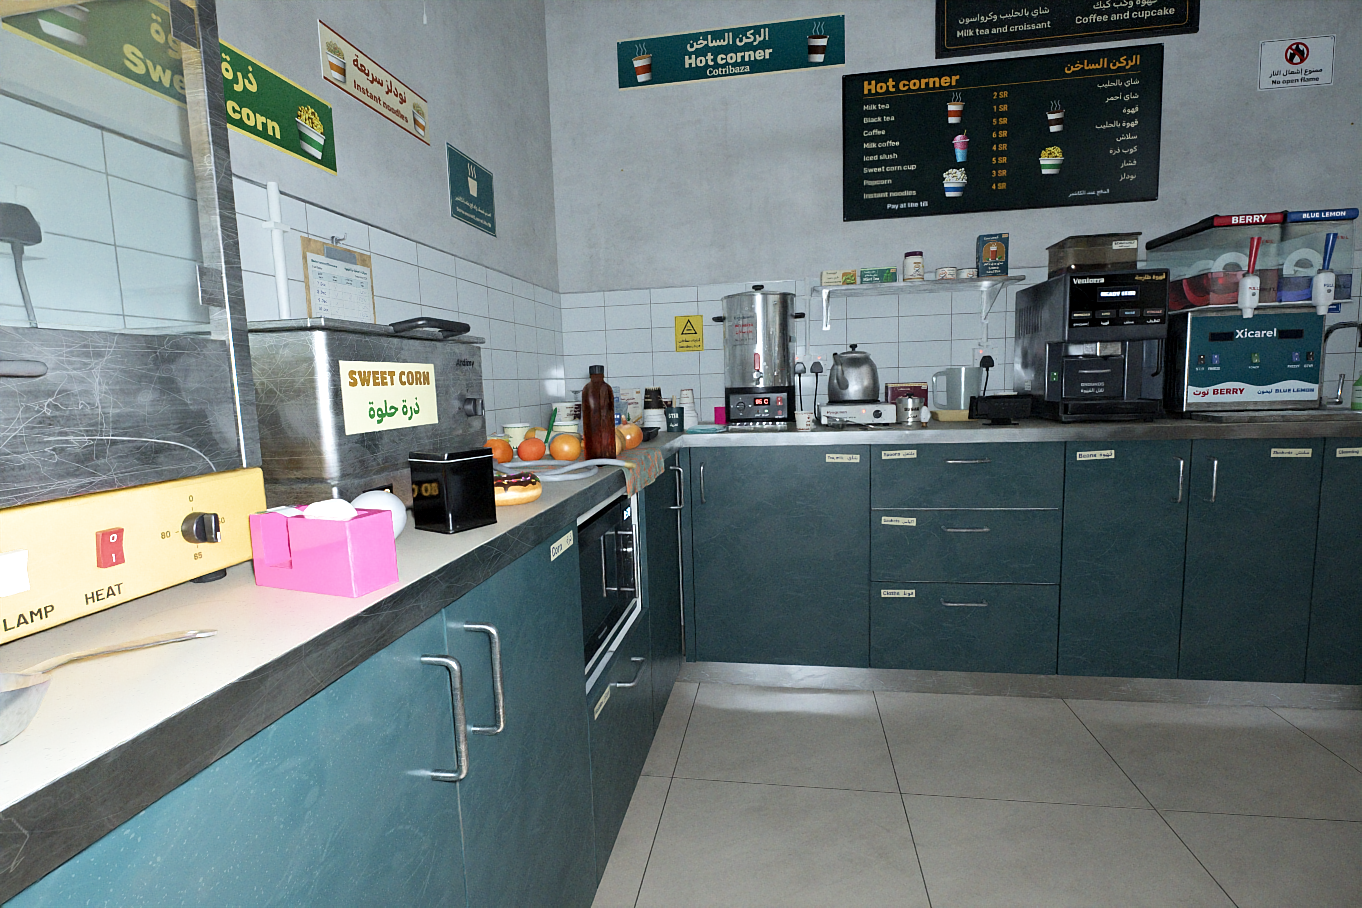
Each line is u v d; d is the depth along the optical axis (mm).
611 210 2690
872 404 2238
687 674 2303
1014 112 2377
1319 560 1881
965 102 2400
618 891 1366
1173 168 2334
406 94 1657
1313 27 2211
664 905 1325
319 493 730
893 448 2045
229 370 612
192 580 613
